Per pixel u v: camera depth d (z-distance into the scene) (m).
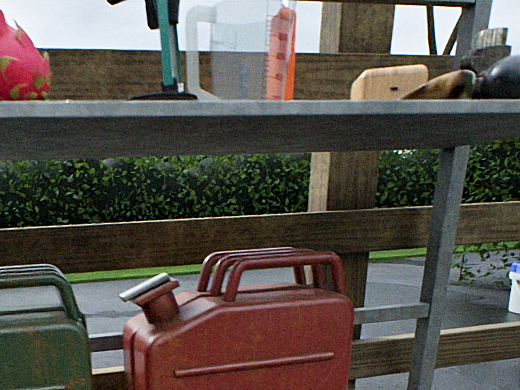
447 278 1.101
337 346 0.802
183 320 0.744
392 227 1.135
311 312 0.773
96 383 1.086
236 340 0.758
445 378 1.927
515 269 2.863
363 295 1.216
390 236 1.141
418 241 1.161
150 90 0.935
